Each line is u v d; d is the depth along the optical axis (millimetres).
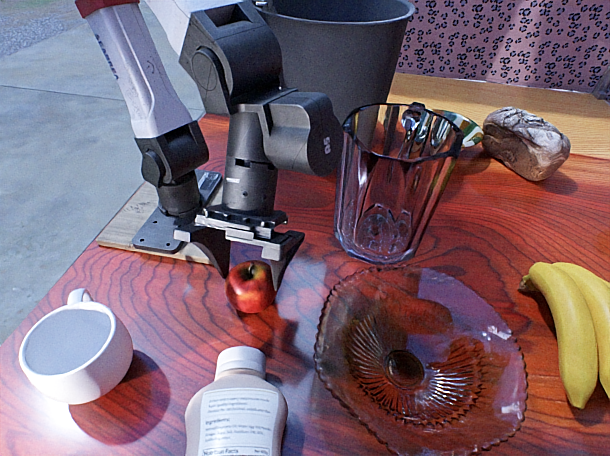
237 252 542
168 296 479
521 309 490
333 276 517
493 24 1005
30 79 2897
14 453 342
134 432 359
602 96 1035
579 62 1031
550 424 383
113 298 473
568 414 392
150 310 462
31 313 451
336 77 585
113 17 396
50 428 359
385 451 357
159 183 501
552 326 473
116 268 510
